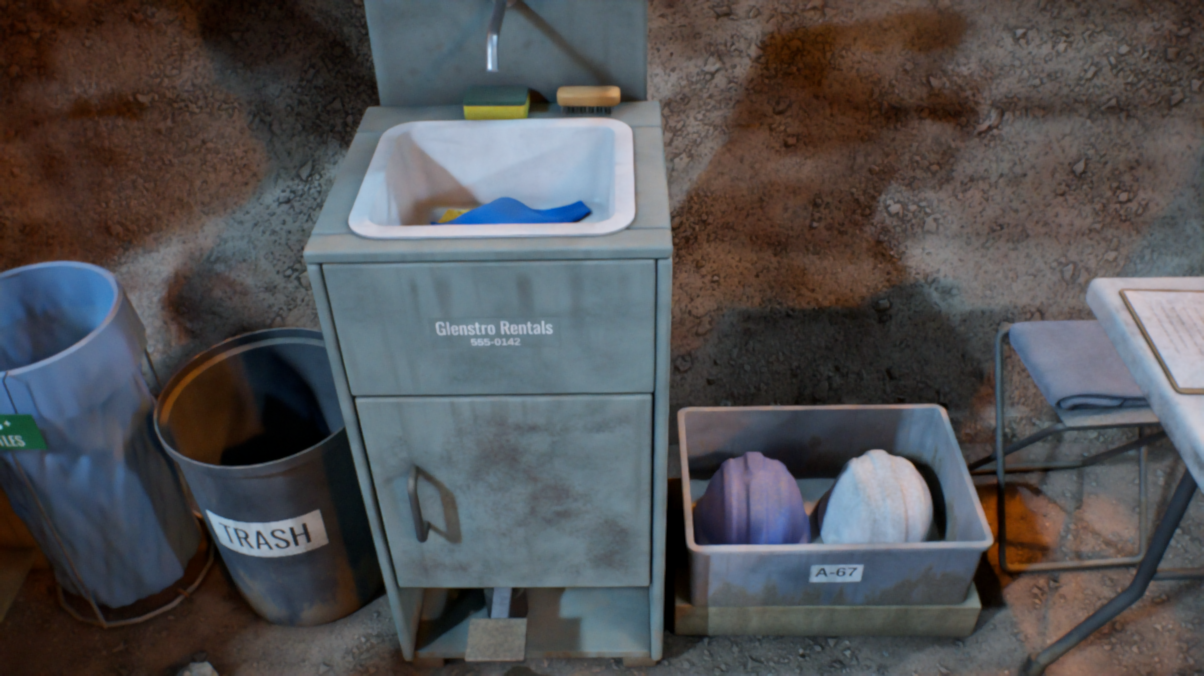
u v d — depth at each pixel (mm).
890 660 1801
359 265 1257
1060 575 1939
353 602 1889
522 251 1242
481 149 1510
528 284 1272
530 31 1499
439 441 1443
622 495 1509
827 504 1930
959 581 1745
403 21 1489
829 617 1807
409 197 1511
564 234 1256
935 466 1962
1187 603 1876
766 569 1724
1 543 1948
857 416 1958
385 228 1274
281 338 1871
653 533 1568
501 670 1804
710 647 1834
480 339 1327
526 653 1777
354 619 1896
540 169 1527
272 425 1963
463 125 1499
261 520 1674
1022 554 1982
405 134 1490
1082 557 1972
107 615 1907
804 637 1845
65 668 1814
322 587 1818
